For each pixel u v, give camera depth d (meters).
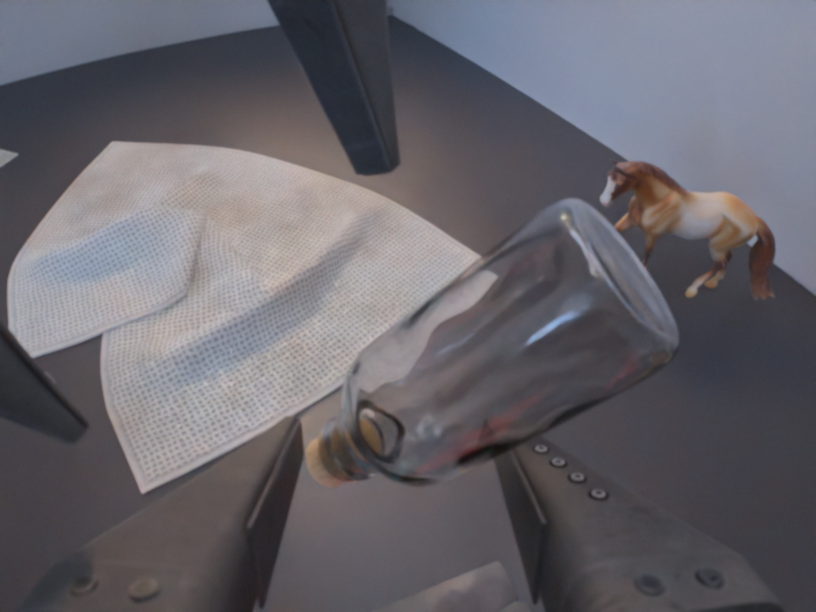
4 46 0.807
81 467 0.386
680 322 0.545
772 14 0.519
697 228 0.499
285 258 0.564
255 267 0.551
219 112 0.788
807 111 0.529
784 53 0.526
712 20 0.583
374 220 0.618
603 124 0.793
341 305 0.522
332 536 0.370
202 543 0.086
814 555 0.373
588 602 0.075
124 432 0.408
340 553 0.362
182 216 0.548
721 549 0.081
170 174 0.660
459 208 0.653
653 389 0.481
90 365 0.453
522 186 0.699
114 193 0.625
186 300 0.512
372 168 0.139
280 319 0.493
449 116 0.824
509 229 0.632
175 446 0.404
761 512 0.399
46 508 0.360
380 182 0.680
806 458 0.436
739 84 0.587
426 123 0.802
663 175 0.480
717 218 0.490
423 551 0.367
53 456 0.389
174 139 0.726
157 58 0.930
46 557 0.335
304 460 0.410
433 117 0.817
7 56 0.820
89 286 0.514
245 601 0.089
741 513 0.398
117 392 0.431
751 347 0.528
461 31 0.993
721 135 0.634
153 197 0.624
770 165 0.592
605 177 0.735
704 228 0.497
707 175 0.673
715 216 0.490
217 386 0.447
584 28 0.752
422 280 0.555
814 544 0.379
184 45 0.979
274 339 0.486
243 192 0.641
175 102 0.806
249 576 0.093
